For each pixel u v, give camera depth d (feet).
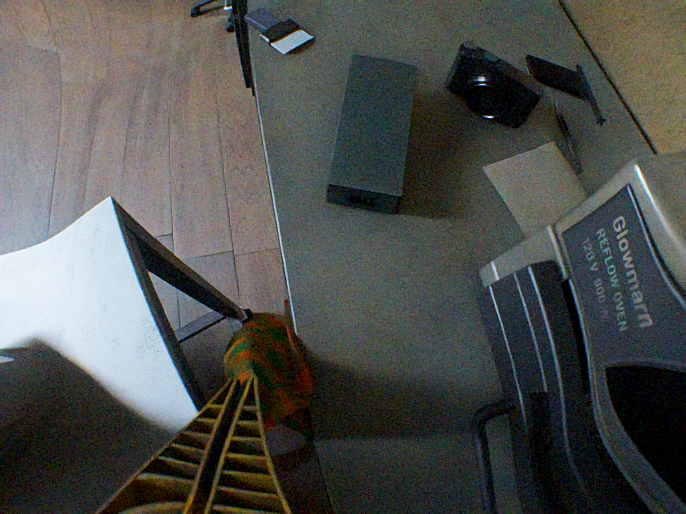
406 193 1.303
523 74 1.274
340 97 1.418
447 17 1.655
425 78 1.490
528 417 0.857
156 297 1.197
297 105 1.388
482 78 1.283
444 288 1.199
